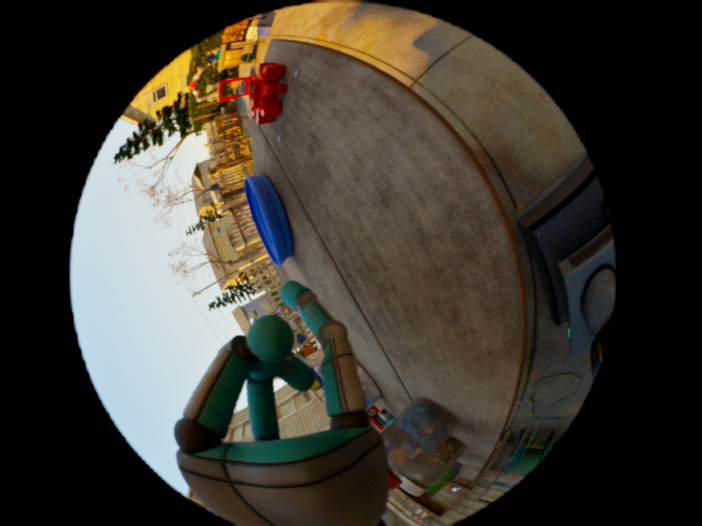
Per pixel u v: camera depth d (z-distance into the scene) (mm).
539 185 234
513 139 226
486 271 51
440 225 62
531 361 432
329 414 54
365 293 144
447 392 104
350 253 133
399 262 94
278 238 217
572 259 99
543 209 198
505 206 422
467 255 57
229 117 2394
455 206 52
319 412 3182
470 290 62
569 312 104
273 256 332
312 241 185
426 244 72
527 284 438
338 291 193
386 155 63
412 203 68
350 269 145
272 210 197
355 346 251
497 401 56
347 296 179
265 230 344
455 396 96
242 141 2403
